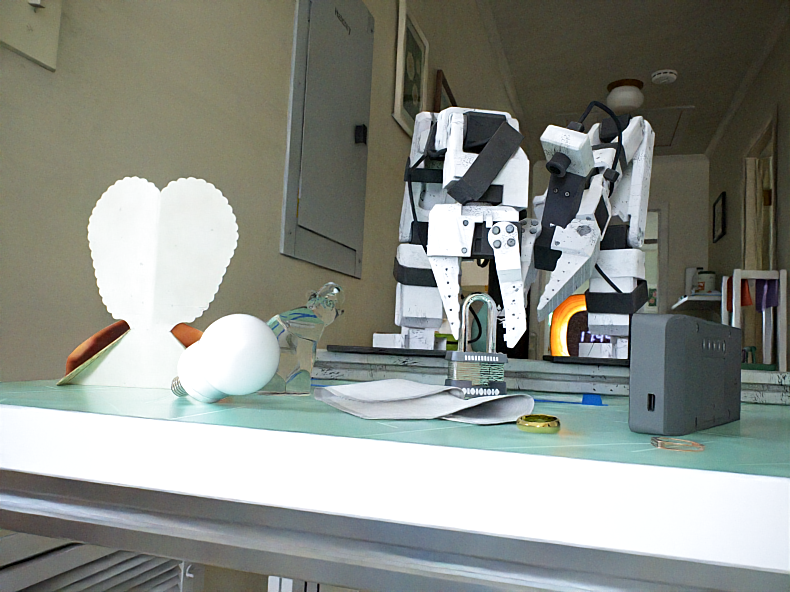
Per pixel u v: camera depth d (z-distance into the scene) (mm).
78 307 710
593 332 677
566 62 3459
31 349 652
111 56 748
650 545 226
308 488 266
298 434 270
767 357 2897
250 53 1041
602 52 3325
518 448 252
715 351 375
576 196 530
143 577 820
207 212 477
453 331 479
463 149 508
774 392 606
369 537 267
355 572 267
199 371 350
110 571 764
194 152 905
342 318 1442
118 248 469
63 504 322
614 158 569
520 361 645
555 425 302
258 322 352
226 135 981
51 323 675
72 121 695
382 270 1698
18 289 635
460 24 2537
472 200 478
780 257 2890
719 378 379
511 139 478
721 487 221
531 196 5228
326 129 1307
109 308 465
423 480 252
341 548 277
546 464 239
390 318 1773
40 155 656
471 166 466
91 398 366
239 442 277
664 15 2936
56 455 305
